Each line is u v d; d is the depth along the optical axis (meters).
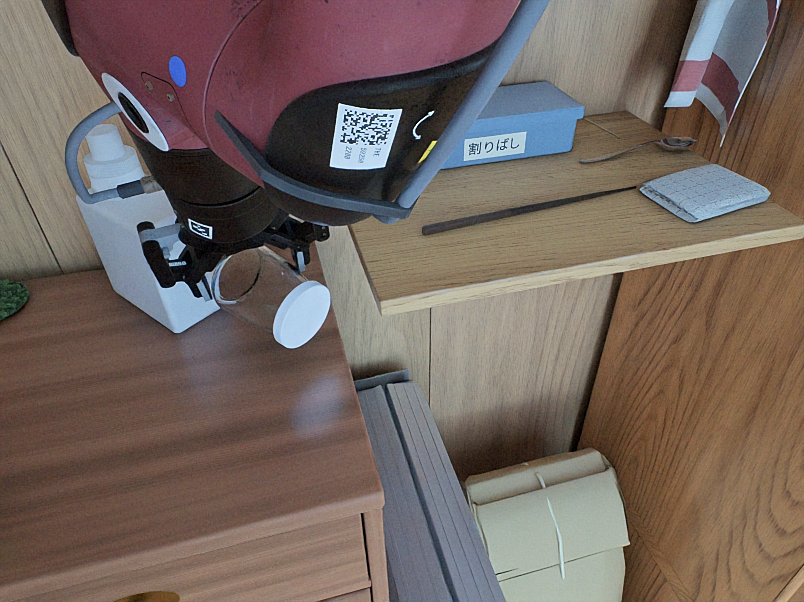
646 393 0.885
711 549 0.800
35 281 0.648
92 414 0.494
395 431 0.784
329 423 0.481
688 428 0.801
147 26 0.207
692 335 0.759
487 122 0.599
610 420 1.007
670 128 0.729
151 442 0.469
